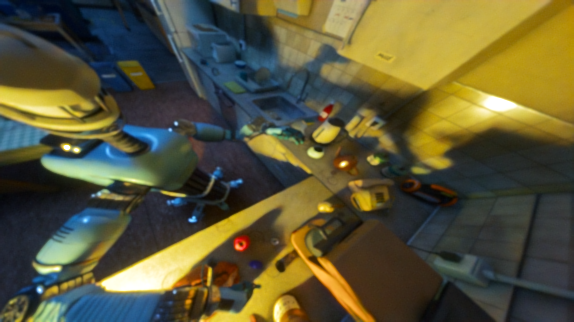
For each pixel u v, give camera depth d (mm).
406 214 725
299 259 548
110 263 1076
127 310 255
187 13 1554
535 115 472
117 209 369
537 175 530
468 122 593
